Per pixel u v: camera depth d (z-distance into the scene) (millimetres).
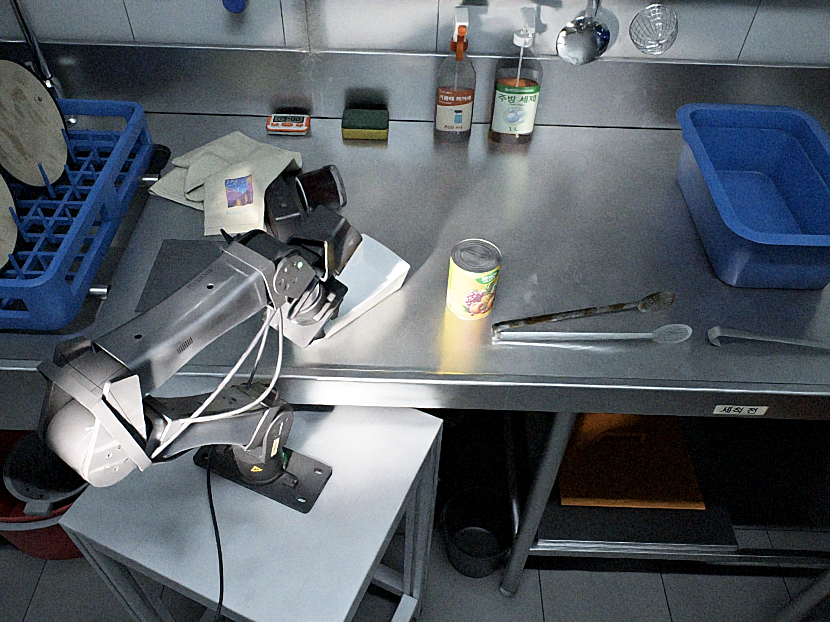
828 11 1290
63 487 1629
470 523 1741
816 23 1307
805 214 1224
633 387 973
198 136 1404
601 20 1264
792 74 1365
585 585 1655
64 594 1613
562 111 1436
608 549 1511
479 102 1425
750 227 1238
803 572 1689
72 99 1302
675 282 1143
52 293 995
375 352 1025
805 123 1251
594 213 1262
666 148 1412
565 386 972
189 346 673
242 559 888
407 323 1067
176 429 707
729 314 1095
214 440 784
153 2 1306
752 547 1730
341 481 967
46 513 1452
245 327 1053
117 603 1602
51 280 984
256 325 1057
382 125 1389
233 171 1226
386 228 1220
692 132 1217
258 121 1447
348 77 1391
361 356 1020
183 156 1338
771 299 1120
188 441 742
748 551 1515
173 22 1334
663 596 1642
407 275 1139
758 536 1751
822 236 1031
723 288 1135
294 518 928
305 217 1236
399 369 1005
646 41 1260
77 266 1537
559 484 1569
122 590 1053
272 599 854
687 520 1535
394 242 1195
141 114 1284
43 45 1355
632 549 1512
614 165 1367
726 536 1511
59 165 1276
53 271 988
